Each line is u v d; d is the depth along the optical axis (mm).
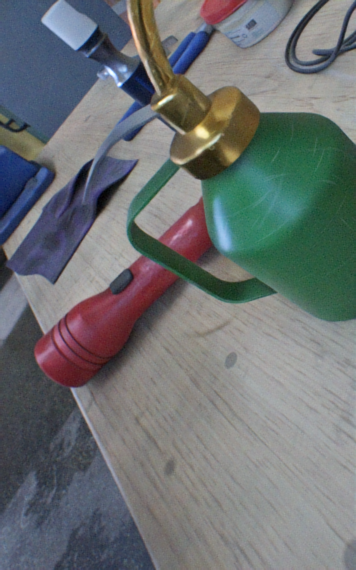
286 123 208
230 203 201
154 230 434
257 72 487
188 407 279
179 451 265
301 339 254
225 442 248
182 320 330
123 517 1543
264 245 199
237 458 238
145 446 284
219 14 501
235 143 191
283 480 215
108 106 784
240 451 239
